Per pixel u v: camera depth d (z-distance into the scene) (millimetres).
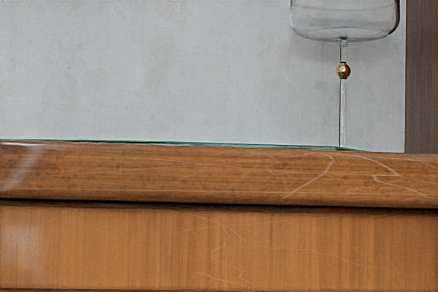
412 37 1038
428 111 984
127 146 633
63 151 625
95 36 1017
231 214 662
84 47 1015
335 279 669
